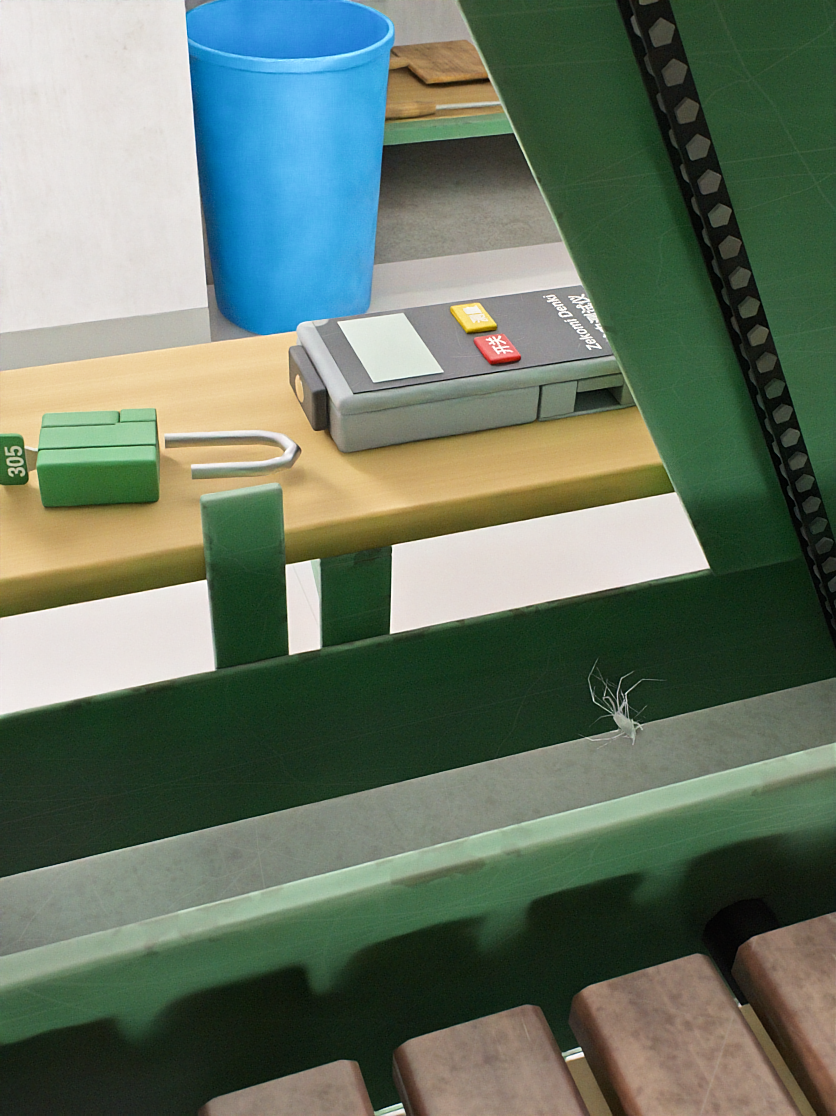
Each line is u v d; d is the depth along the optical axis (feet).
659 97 1.238
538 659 1.844
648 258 1.429
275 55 6.757
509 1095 1.028
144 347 6.252
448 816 1.487
